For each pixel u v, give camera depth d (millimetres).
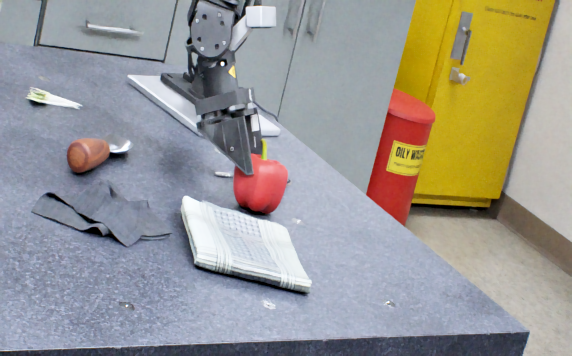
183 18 4210
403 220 5225
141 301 1668
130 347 1560
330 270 1970
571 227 5567
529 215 5740
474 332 1952
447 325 1940
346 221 2177
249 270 1822
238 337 1673
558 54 5650
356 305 1889
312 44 4573
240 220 1952
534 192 5727
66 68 2371
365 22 4689
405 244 2178
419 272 2088
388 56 4812
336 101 4729
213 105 2035
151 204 1955
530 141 5753
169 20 4180
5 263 1631
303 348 1739
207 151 2243
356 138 4850
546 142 5685
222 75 2054
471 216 5792
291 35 4503
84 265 1701
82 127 2138
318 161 2401
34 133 2043
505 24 5481
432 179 5522
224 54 2054
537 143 5723
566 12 5624
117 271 1719
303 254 1988
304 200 2196
